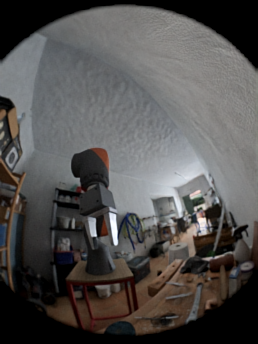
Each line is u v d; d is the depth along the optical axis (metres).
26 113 0.785
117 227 2.020
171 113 1.074
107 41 0.205
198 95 0.225
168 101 0.720
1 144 0.287
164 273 0.309
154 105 1.287
